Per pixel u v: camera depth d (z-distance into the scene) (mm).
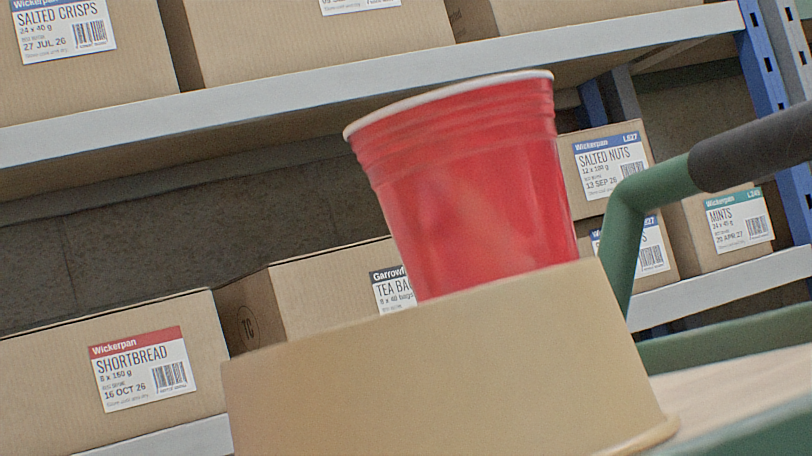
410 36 2213
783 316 729
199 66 2054
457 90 687
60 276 2394
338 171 2660
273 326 2099
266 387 476
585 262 494
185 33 2070
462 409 454
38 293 2372
